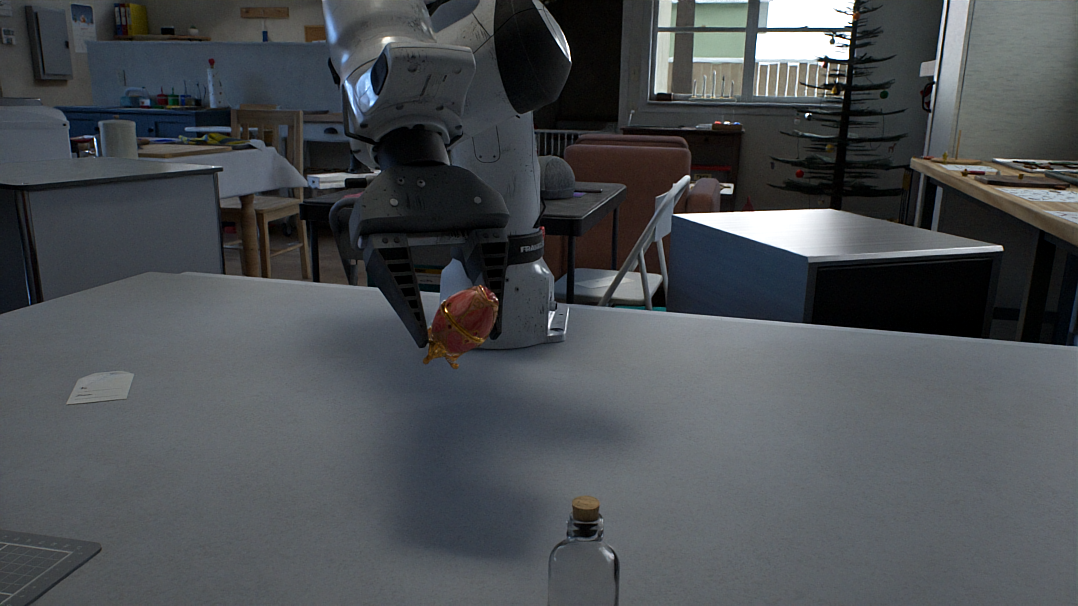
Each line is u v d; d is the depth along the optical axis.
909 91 6.571
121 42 6.263
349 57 0.636
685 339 1.084
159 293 1.270
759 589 0.541
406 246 0.576
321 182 2.718
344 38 0.640
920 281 1.725
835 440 0.776
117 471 0.688
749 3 6.764
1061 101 3.305
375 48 0.624
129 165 1.799
